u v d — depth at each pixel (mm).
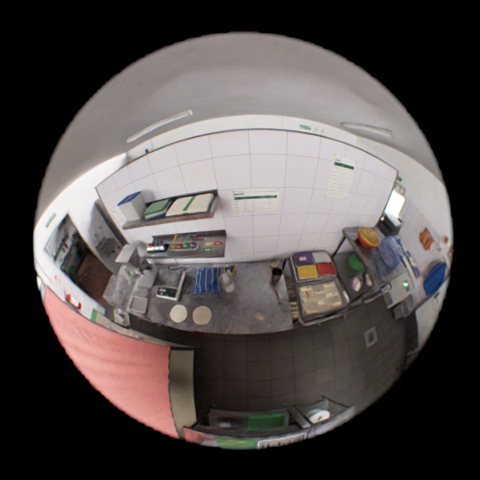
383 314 1068
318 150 523
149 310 870
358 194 682
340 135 1913
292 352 1161
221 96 766
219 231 947
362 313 1266
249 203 787
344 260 1074
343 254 1128
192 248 874
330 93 381
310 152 539
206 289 1024
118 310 1385
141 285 1048
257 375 984
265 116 1904
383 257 601
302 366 982
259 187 712
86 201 1162
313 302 833
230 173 650
